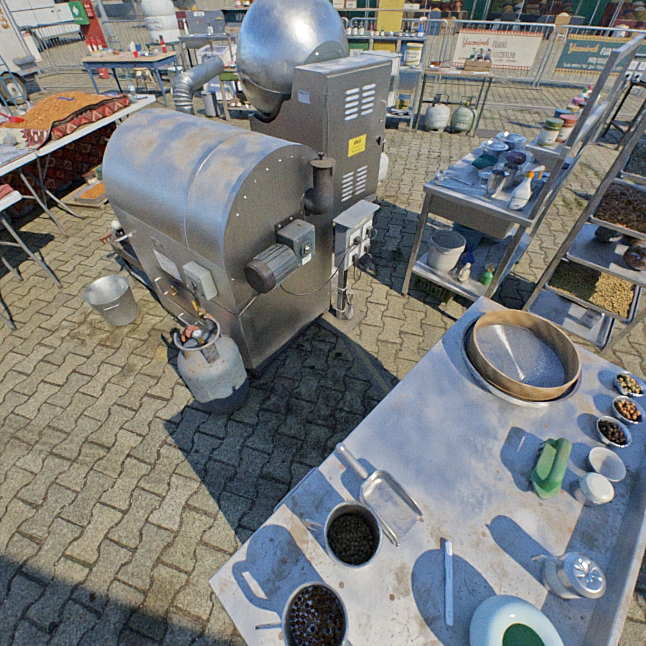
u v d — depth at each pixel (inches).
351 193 108.05
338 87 80.67
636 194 65.77
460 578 24.87
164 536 54.86
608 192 66.62
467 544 26.41
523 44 257.03
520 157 74.92
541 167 56.52
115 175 60.12
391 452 31.71
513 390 34.33
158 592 49.65
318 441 66.12
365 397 72.98
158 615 47.75
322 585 21.07
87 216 129.41
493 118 211.86
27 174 125.65
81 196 131.54
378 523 23.46
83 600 48.85
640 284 59.71
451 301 93.54
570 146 49.92
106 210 132.24
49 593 49.33
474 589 24.38
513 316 41.13
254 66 86.36
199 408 71.37
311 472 33.86
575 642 22.09
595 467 30.23
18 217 129.89
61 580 50.50
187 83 85.66
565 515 27.66
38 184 119.19
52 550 53.28
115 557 52.73
